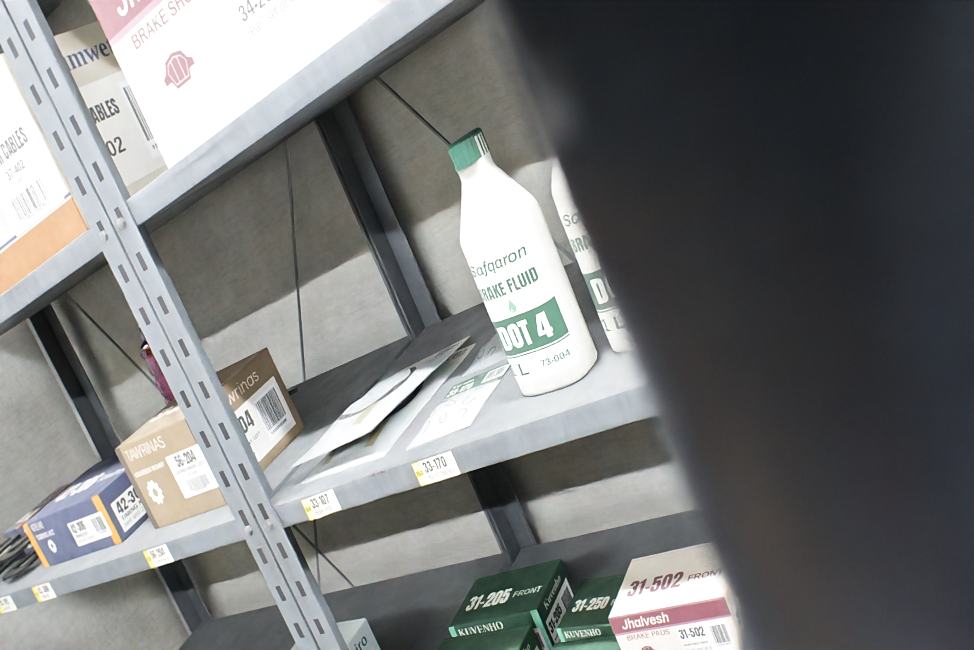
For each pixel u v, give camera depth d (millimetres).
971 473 69
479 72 1371
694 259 69
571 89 67
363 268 1614
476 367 1181
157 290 1125
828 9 62
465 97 1397
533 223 927
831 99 63
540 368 962
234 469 1181
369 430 1088
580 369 948
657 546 1394
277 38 945
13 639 1985
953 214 65
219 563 2142
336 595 1893
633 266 71
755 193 66
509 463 1617
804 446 71
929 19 63
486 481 1591
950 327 66
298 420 1422
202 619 2195
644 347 75
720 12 63
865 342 67
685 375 73
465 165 929
